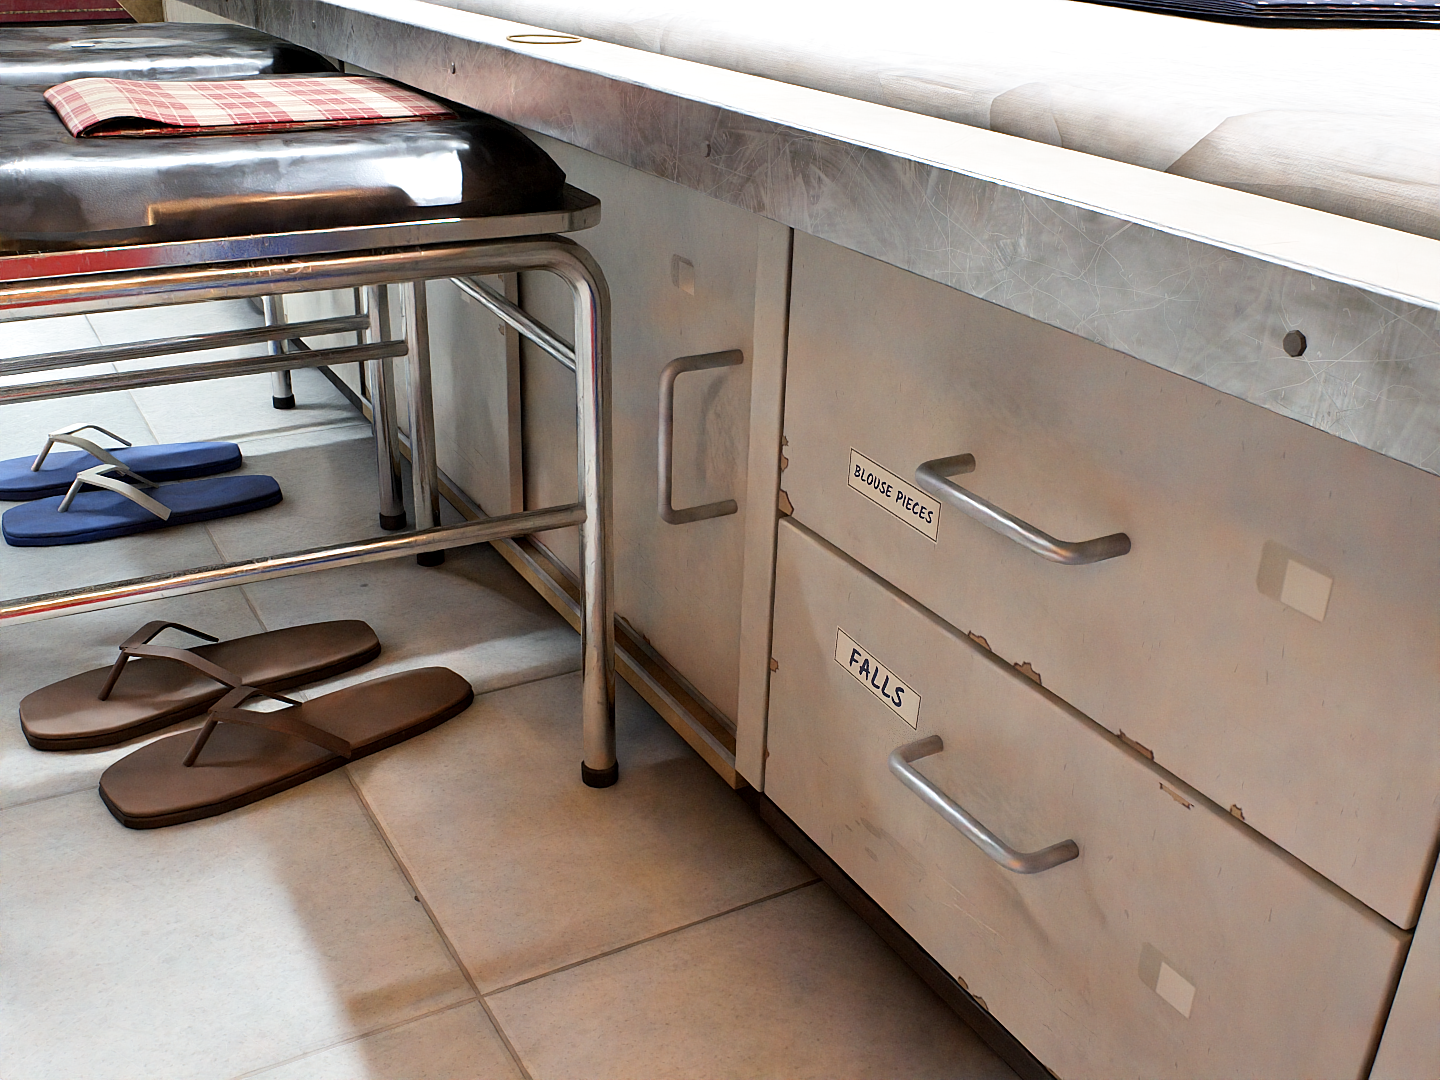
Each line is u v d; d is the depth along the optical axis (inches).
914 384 26.07
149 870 34.22
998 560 24.89
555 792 37.88
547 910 33.48
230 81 37.36
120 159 28.12
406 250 30.21
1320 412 13.81
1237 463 19.86
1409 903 18.62
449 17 36.15
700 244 33.86
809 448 29.60
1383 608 18.19
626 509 40.31
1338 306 13.40
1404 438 13.04
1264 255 14.08
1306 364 13.84
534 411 45.05
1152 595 21.78
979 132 20.82
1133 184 17.39
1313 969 20.27
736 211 32.15
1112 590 22.53
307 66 46.11
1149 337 15.58
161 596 30.59
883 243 19.48
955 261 18.22
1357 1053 19.81
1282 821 20.31
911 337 25.88
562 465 43.85
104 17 207.41
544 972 31.55
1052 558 21.70
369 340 49.80
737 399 33.68
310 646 43.45
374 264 29.86
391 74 36.23
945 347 25.08
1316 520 18.86
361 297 57.16
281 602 47.20
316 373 69.08
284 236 28.76
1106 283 15.99
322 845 35.41
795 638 31.54
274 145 29.64
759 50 26.71
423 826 36.29
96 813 36.21
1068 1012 25.45
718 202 32.76
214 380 67.68
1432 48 31.42
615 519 41.11
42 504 52.47
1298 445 18.90
